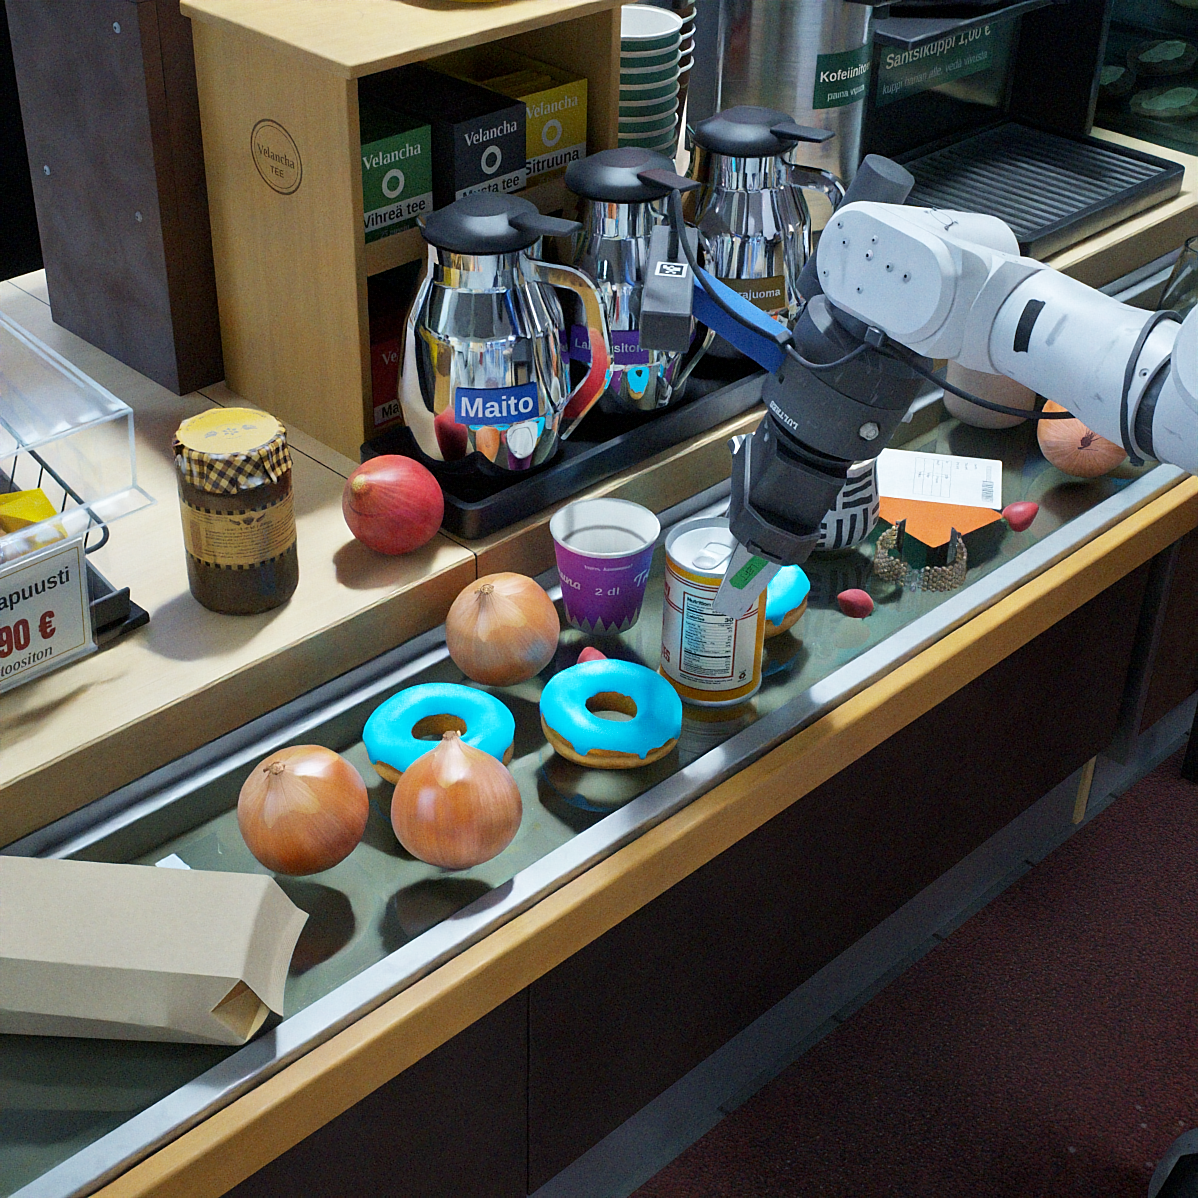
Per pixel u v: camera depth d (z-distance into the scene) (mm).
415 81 1495
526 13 1383
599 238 1406
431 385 1349
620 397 1455
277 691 1273
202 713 1231
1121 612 2319
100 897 1060
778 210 1498
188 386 1553
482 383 1338
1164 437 993
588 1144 1892
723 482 1550
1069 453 1568
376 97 1439
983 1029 2239
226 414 1263
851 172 1788
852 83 1730
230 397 1553
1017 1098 2152
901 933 2300
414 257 1408
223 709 1243
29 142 1569
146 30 1390
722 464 1540
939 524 1529
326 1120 1061
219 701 1238
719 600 1258
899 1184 2047
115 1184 974
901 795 2083
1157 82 2336
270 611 1296
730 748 1279
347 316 1400
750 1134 2099
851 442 1184
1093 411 1026
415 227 1401
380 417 1460
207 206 1494
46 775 1157
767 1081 2164
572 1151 1874
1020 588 1468
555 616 1315
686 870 1237
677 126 1946
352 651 1311
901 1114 2128
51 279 1633
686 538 1304
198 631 1274
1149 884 2458
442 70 1496
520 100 1447
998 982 2304
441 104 1454
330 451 1483
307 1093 1038
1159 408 987
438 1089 1654
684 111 2157
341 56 1290
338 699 1314
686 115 2031
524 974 1147
